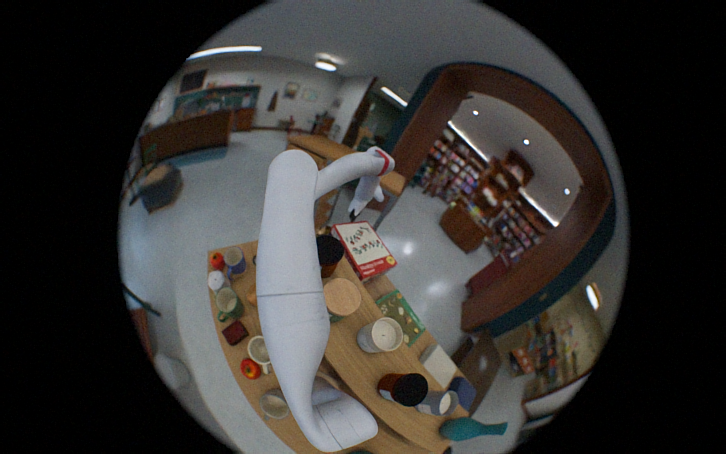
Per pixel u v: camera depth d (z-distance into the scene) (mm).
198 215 876
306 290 140
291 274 136
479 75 669
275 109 3174
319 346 123
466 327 1507
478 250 4113
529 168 1796
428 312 1587
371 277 539
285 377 85
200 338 349
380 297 636
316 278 162
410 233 2656
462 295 2113
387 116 6107
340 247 363
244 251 458
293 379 86
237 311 274
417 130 1664
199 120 815
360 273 493
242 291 363
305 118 4208
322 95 3748
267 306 114
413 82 2154
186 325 304
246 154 2050
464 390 333
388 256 614
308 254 163
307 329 120
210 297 265
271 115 3262
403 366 286
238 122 2330
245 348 246
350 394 291
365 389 213
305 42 925
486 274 1935
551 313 2395
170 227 514
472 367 757
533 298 909
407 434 120
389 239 2238
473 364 783
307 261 158
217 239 930
